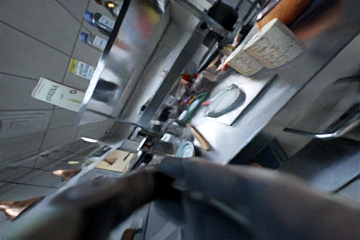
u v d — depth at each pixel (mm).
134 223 878
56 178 1672
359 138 314
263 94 143
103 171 2145
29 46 849
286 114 112
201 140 198
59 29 948
